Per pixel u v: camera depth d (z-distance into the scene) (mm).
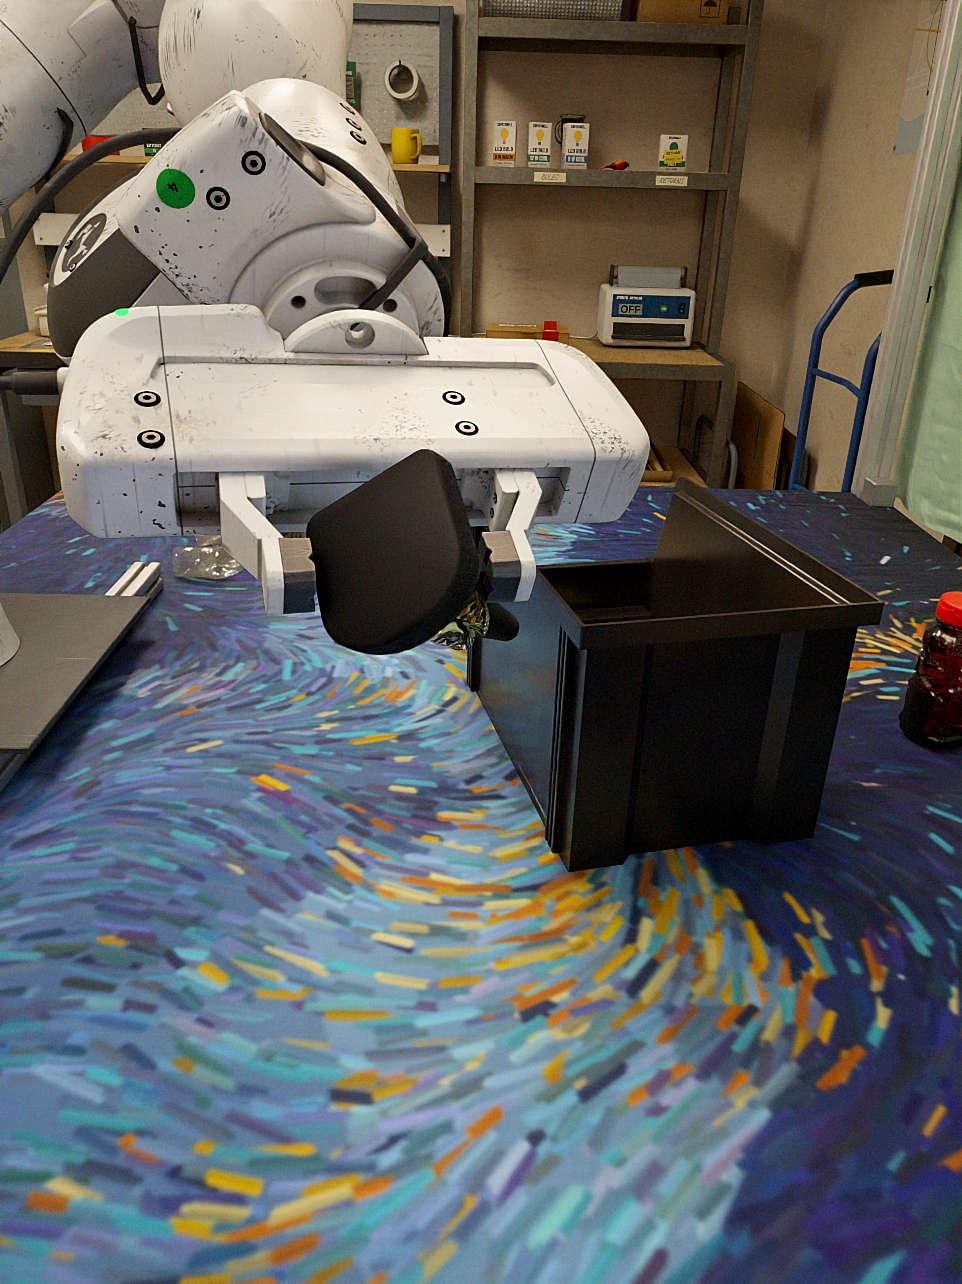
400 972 566
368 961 573
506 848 675
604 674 591
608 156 3012
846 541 1304
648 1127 476
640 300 2948
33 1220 426
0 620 836
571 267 3151
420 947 585
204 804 713
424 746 796
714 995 556
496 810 716
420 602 272
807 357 2953
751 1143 470
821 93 2885
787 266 3150
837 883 650
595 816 637
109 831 681
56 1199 435
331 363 346
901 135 2328
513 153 2786
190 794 725
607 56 2898
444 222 3038
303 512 331
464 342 366
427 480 281
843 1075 508
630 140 2993
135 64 709
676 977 568
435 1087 494
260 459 304
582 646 567
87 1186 441
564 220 3090
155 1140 463
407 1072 502
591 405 352
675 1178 452
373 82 2894
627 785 632
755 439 3036
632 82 2927
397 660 939
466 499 344
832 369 2744
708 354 2940
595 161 3018
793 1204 442
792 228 3101
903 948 595
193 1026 526
